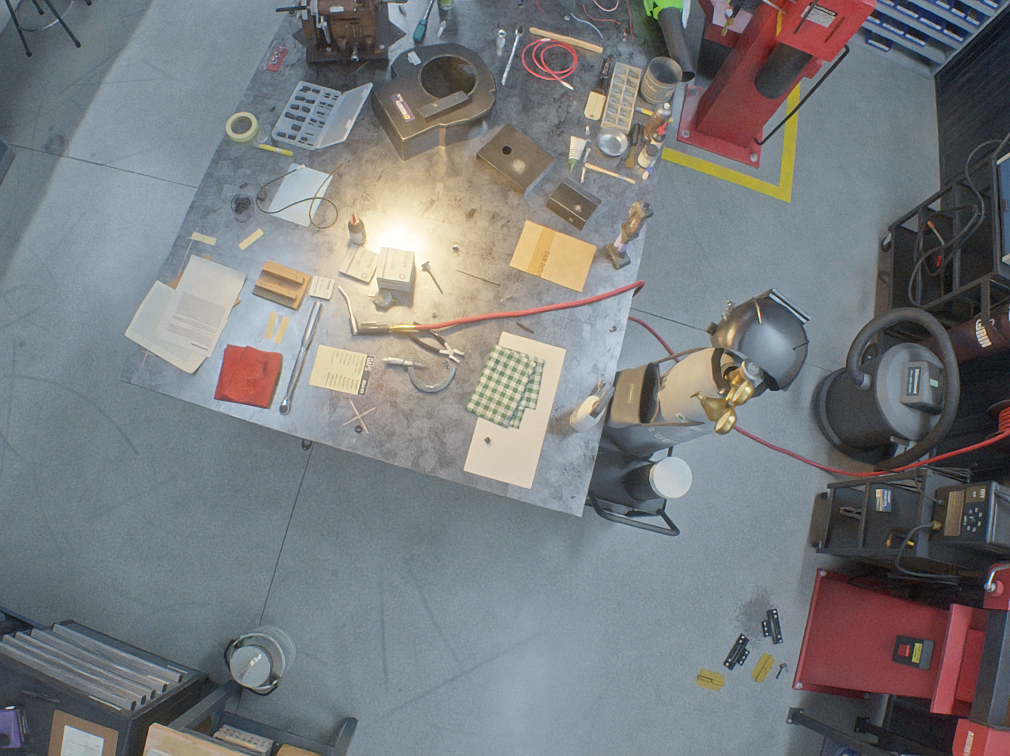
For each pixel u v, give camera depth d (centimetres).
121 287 294.5
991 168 249.8
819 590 292.8
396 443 202.9
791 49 250.0
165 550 270.4
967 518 201.4
